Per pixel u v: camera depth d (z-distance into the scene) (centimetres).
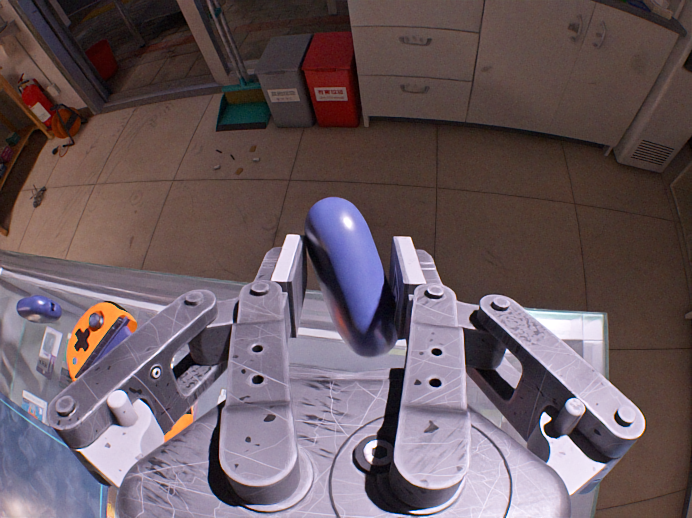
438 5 93.0
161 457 5.4
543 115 126.6
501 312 9.4
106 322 29.3
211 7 117.5
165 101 187.0
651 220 123.7
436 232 133.2
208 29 142.8
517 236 128.8
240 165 156.8
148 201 156.8
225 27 133.0
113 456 5.7
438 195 139.2
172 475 5.1
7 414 28.9
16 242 164.6
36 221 167.5
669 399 94.7
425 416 5.6
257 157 157.4
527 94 119.1
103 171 171.7
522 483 5.0
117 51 235.4
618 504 83.8
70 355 28.4
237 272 136.2
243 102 172.1
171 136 172.6
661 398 95.8
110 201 161.3
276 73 129.2
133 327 31.4
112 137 182.7
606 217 127.1
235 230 143.6
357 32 108.3
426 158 146.7
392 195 141.4
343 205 13.0
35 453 26.8
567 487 5.3
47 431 27.9
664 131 106.7
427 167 144.9
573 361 7.5
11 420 28.6
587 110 116.7
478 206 135.5
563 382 7.0
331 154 152.8
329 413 6.6
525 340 8.3
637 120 112.5
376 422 6.5
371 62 120.4
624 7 69.0
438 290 10.1
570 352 7.8
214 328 9.5
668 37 71.3
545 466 5.3
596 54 91.8
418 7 95.2
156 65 208.3
